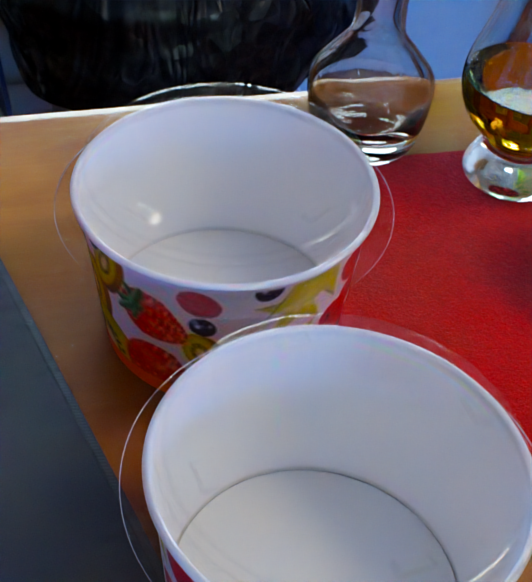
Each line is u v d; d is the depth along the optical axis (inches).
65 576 14.37
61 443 15.91
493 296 18.96
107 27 56.27
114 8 55.99
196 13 57.13
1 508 15.04
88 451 15.85
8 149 20.95
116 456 15.96
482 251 19.80
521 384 17.52
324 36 62.55
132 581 14.40
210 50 58.34
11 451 15.74
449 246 19.83
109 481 15.50
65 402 16.47
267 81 61.78
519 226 20.41
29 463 15.61
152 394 16.86
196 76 58.76
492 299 18.91
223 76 59.77
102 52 57.55
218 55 58.66
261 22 58.50
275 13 58.51
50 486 15.36
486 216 20.54
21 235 19.23
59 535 14.81
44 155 20.91
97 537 14.83
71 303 18.13
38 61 59.05
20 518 14.95
